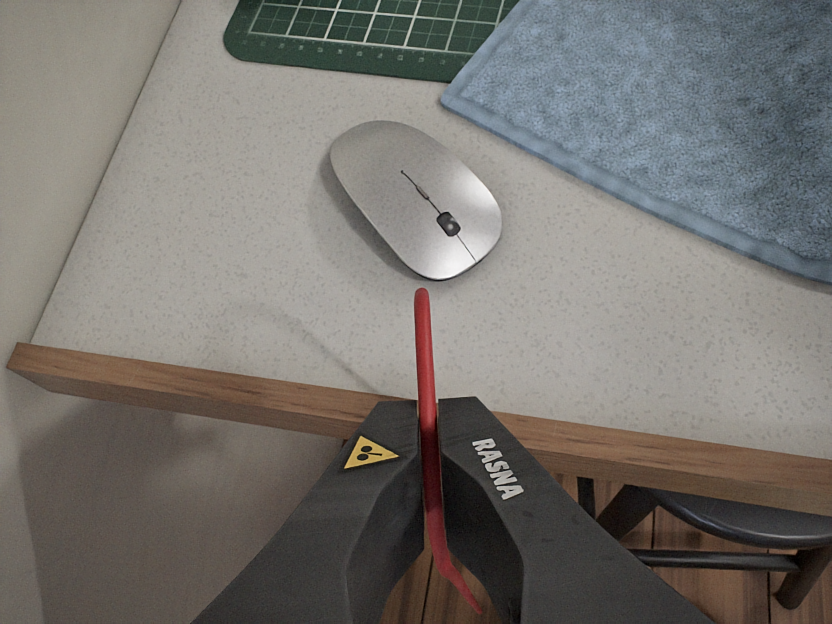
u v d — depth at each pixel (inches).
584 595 4.03
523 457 5.27
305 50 16.53
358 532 4.65
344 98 15.83
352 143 14.40
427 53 15.99
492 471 5.12
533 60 15.28
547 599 4.03
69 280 14.61
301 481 33.01
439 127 15.13
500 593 5.01
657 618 3.85
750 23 14.83
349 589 4.43
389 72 15.89
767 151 13.38
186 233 14.75
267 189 14.99
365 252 13.99
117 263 14.64
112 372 13.17
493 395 12.36
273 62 16.50
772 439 11.44
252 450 26.57
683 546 37.59
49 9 13.64
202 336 13.62
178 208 15.07
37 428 14.71
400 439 5.60
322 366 13.02
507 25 15.83
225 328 13.64
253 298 13.85
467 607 37.63
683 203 13.36
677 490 12.28
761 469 10.96
